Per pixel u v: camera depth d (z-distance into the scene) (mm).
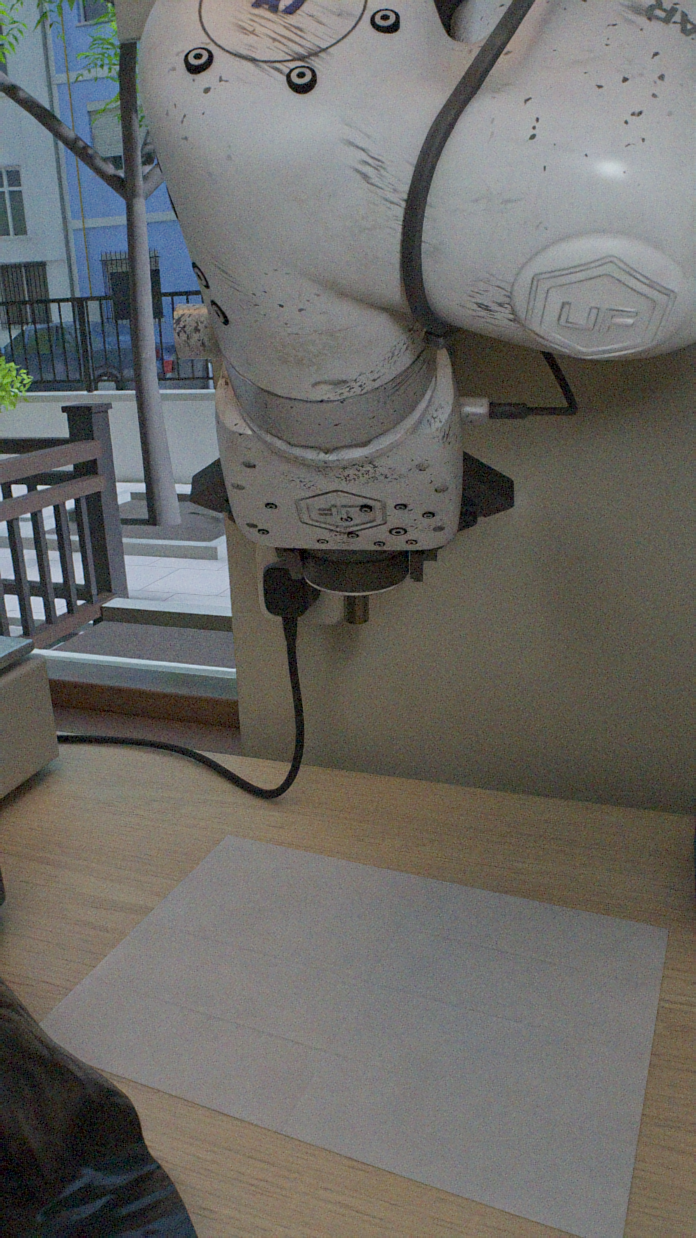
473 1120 403
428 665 709
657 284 195
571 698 679
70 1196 359
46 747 725
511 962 502
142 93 208
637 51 183
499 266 204
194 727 999
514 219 193
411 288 213
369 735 747
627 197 183
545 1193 367
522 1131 396
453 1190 370
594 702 674
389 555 451
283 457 341
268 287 236
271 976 498
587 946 512
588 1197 364
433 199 196
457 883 576
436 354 316
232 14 198
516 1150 387
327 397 283
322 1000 479
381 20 194
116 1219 337
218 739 968
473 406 346
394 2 197
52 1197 357
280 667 755
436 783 701
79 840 639
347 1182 376
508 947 514
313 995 483
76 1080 394
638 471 612
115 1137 391
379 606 707
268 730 779
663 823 634
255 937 531
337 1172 381
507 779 718
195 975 501
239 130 194
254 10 198
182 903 565
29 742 704
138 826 655
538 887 568
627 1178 372
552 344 221
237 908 558
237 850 620
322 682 746
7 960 518
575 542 641
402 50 195
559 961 501
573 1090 416
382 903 558
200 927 541
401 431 321
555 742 694
